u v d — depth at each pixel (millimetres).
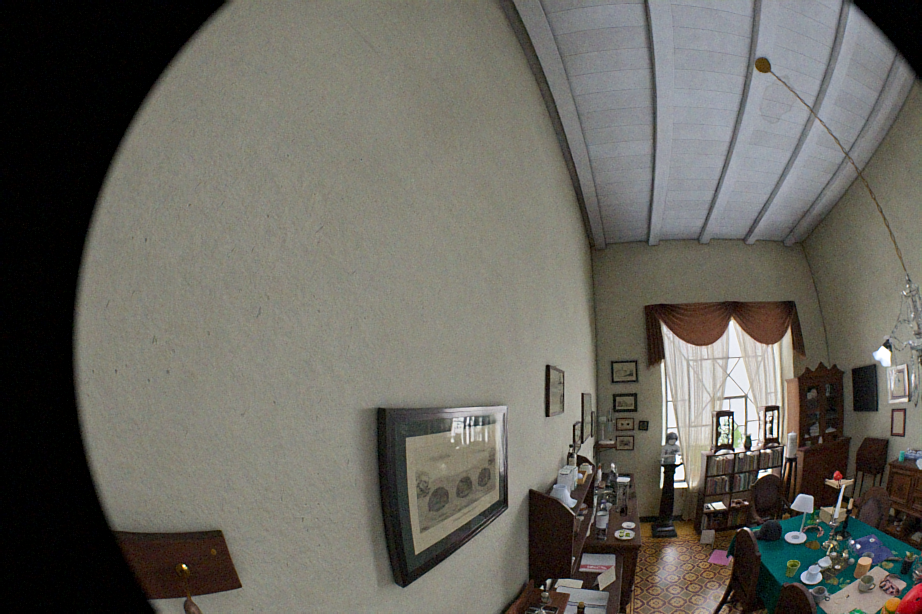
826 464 1927
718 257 3482
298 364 232
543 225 1356
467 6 429
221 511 93
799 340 2706
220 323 132
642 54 1081
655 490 3206
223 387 133
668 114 1569
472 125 617
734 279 3349
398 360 406
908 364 862
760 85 898
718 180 2321
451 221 557
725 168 2063
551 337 1387
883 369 1316
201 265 101
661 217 3130
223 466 115
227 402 136
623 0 624
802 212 2280
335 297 288
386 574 284
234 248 139
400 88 323
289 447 204
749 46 622
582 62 1252
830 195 1636
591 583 1131
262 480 157
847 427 1953
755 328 2956
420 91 380
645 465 3331
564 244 1917
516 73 1003
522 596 709
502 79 818
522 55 1128
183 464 67
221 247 122
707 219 3052
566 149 2263
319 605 150
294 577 142
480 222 692
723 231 3300
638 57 1118
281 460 189
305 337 244
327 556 203
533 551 884
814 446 2113
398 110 338
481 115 665
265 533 135
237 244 141
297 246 222
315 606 144
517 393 905
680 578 1699
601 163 2426
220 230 116
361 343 333
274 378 198
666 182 2466
